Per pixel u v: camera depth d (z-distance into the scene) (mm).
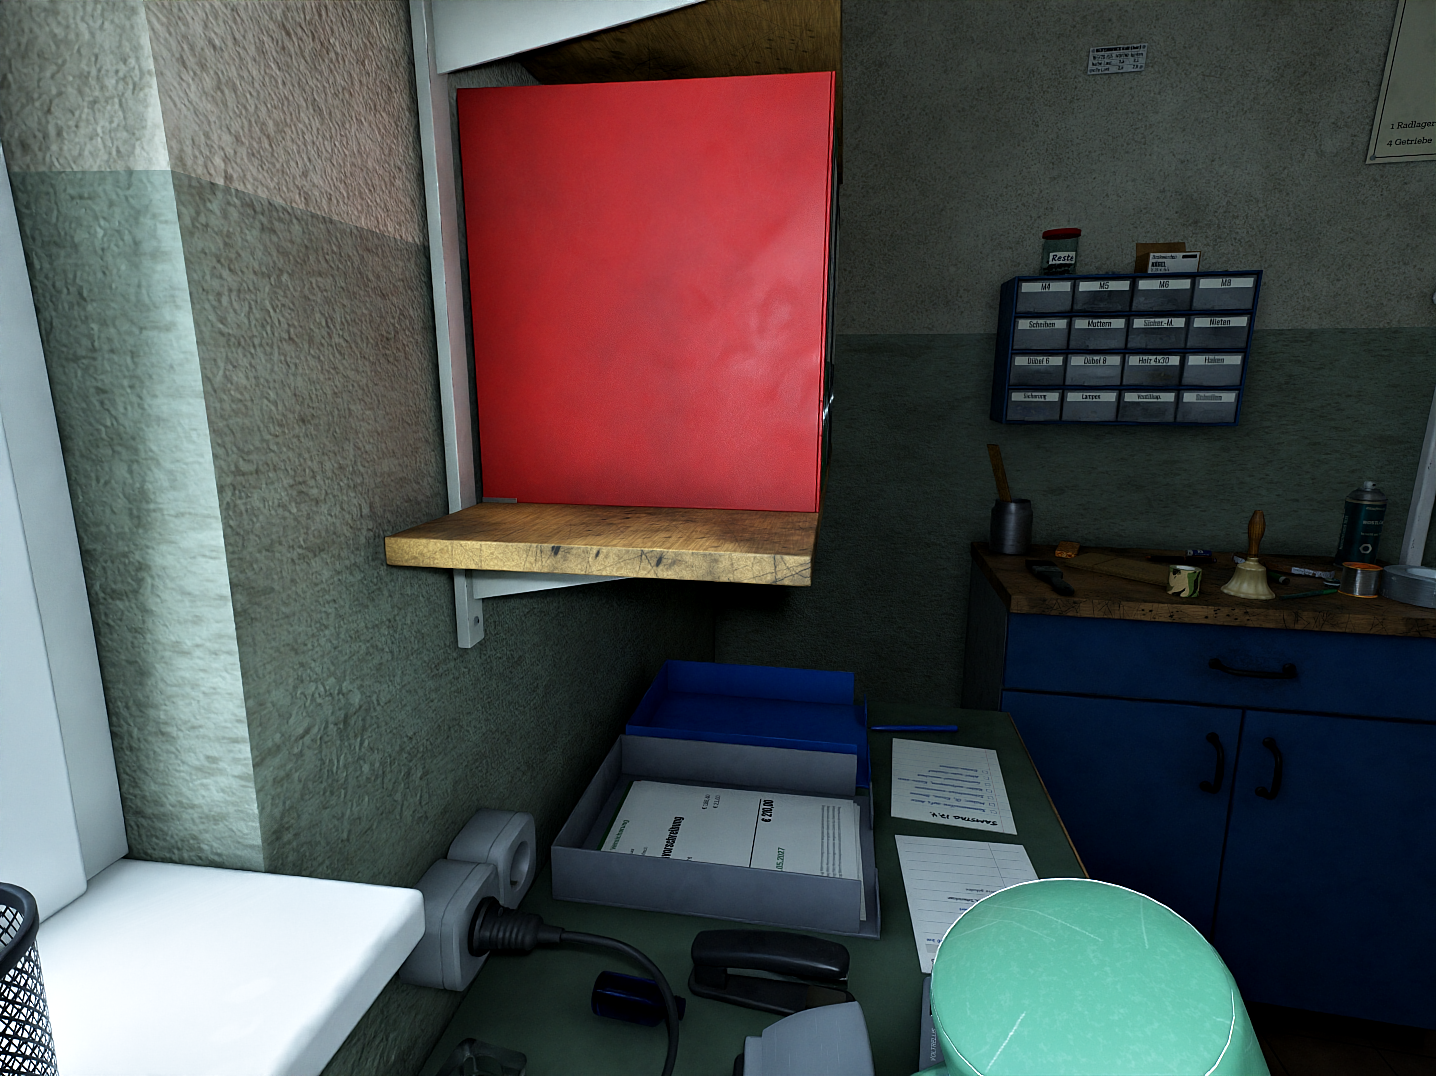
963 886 824
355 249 494
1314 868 1454
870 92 1700
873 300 1785
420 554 504
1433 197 1576
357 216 495
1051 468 1798
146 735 432
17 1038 251
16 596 373
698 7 579
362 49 496
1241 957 1512
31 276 385
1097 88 1629
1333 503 1716
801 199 556
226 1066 315
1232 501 1749
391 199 530
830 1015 581
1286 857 1458
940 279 1752
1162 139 1629
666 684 1290
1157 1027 124
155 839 446
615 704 1124
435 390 593
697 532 526
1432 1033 1576
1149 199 1654
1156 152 1635
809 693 1262
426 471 585
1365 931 1462
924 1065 595
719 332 584
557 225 585
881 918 777
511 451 628
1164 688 1431
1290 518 1736
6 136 372
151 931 388
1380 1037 1550
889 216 1743
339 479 486
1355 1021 1552
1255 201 1624
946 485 1845
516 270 597
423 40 541
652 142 563
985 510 1842
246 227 406
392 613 548
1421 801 1399
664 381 598
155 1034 330
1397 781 1398
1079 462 1785
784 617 1980
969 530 1858
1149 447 1754
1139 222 1665
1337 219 1608
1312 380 1673
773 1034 588
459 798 659
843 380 1834
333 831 495
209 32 382
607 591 1063
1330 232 1615
